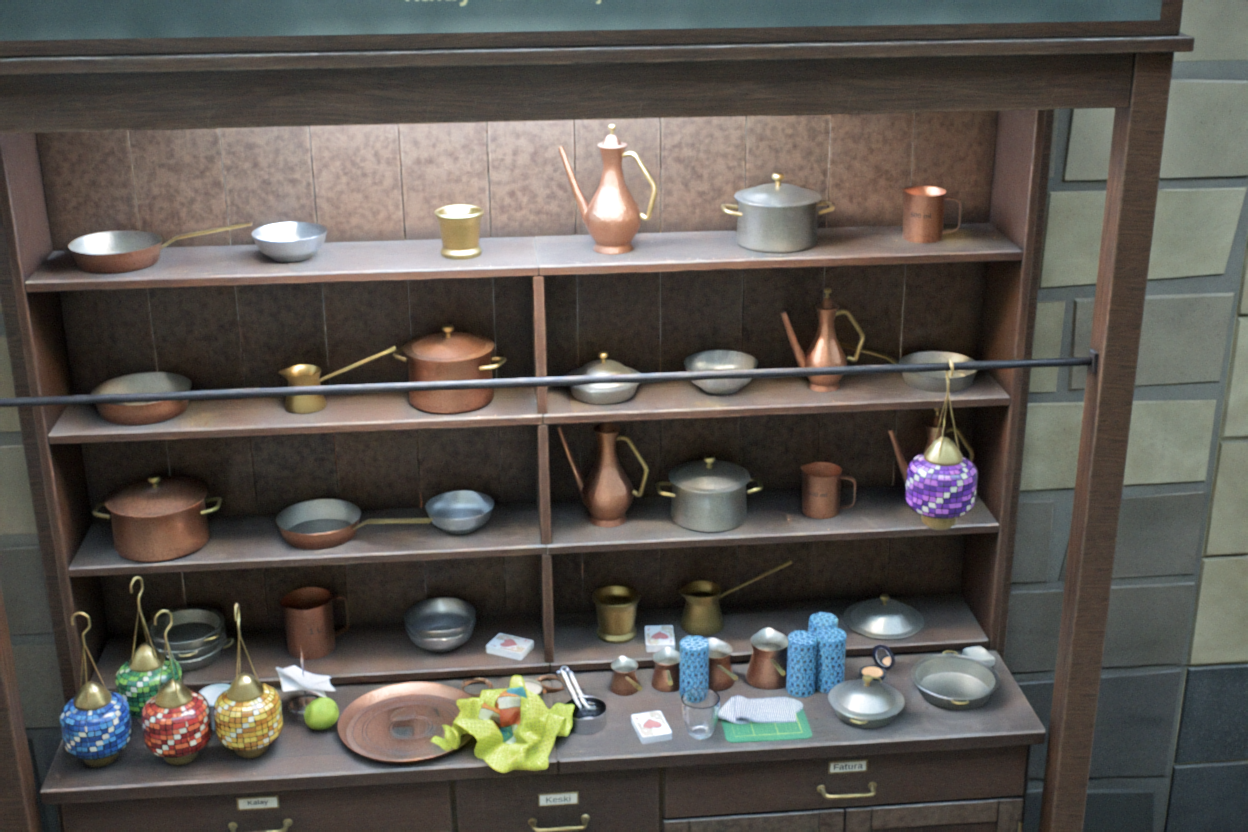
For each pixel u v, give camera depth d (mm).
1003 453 3440
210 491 3517
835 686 3397
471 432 3528
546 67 2651
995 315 3456
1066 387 3653
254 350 3409
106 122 2611
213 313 3370
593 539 3421
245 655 3541
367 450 3519
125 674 3266
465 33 2601
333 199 3307
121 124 2615
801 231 3234
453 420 3268
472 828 3275
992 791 3373
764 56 2646
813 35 2659
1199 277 3586
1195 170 3485
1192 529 3821
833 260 3224
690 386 3439
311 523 3493
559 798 3267
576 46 2628
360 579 3632
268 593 3622
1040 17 2686
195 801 3184
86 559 3341
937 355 3525
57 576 3485
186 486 3386
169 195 3270
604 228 3206
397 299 3399
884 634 3601
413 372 3287
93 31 2540
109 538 3435
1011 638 3879
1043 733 3300
